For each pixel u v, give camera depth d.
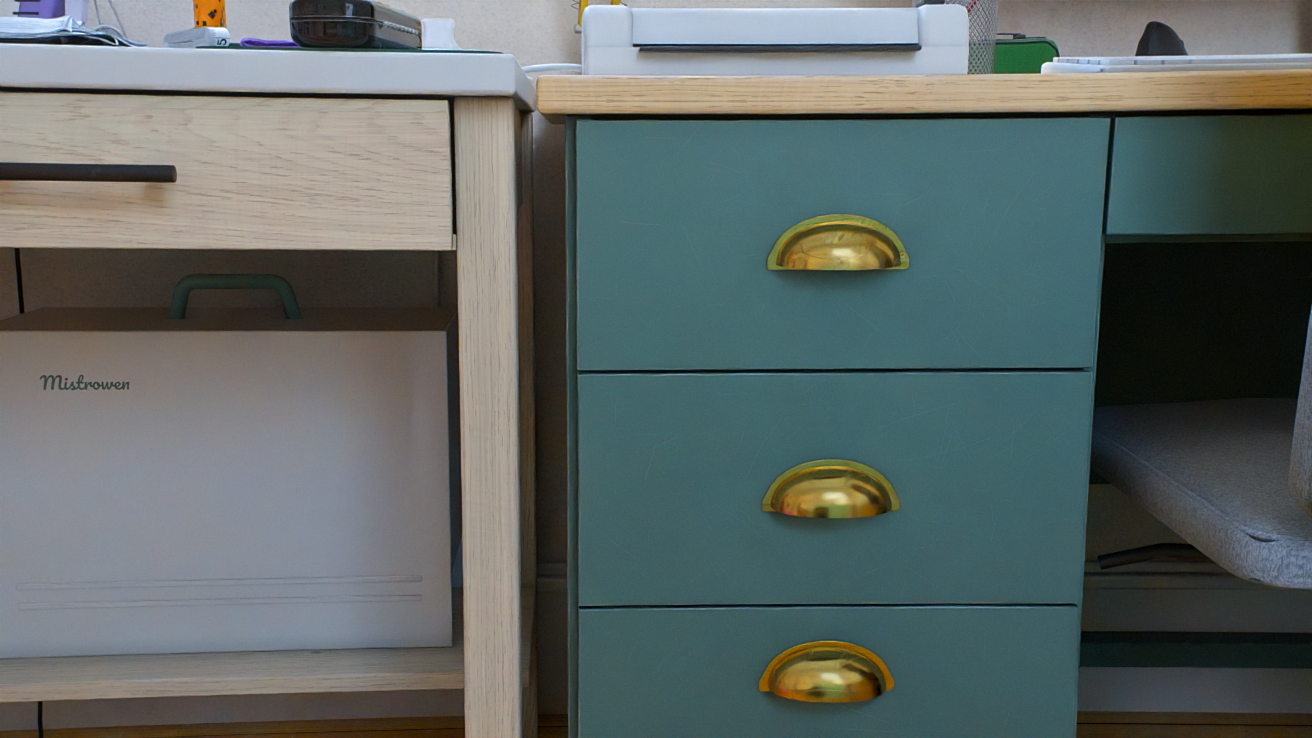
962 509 1.023
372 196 0.984
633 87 0.947
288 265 1.597
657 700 1.040
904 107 0.957
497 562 1.053
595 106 0.948
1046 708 1.054
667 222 0.976
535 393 1.566
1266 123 0.982
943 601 1.035
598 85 0.946
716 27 1.158
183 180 0.977
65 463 1.335
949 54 1.154
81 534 1.348
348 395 1.335
